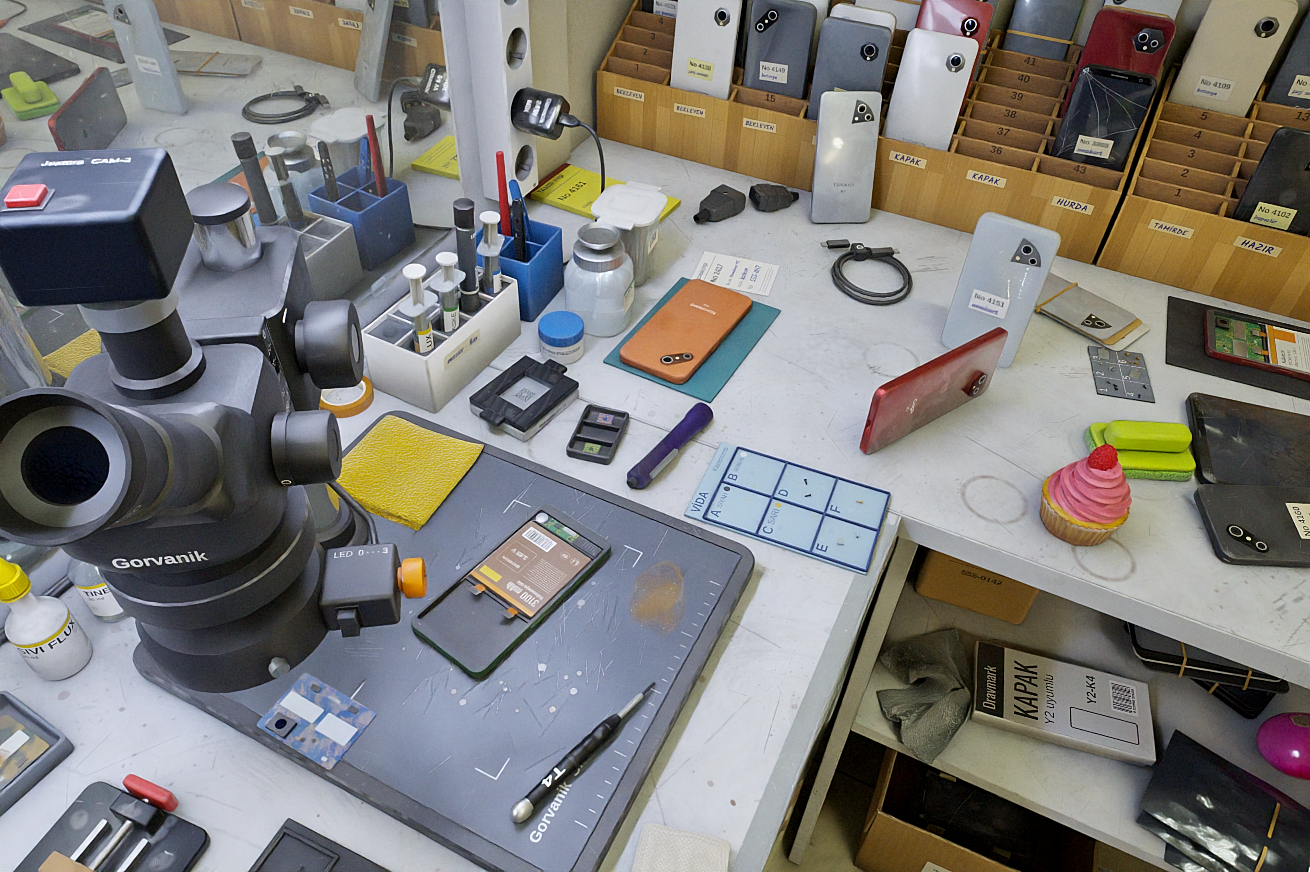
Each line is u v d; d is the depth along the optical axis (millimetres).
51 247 328
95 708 609
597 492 739
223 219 489
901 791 1357
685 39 1097
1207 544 739
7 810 559
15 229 322
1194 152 971
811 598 690
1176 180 976
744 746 603
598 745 576
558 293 961
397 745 579
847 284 971
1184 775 935
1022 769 968
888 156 1056
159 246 343
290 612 460
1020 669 1027
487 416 794
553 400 811
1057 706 995
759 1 1040
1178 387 879
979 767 968
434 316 827
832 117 1025
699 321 913
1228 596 702
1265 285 958
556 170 1134
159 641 446
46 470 250
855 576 705
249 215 505
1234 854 879
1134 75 905
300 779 578
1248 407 846
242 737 597
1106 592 704
